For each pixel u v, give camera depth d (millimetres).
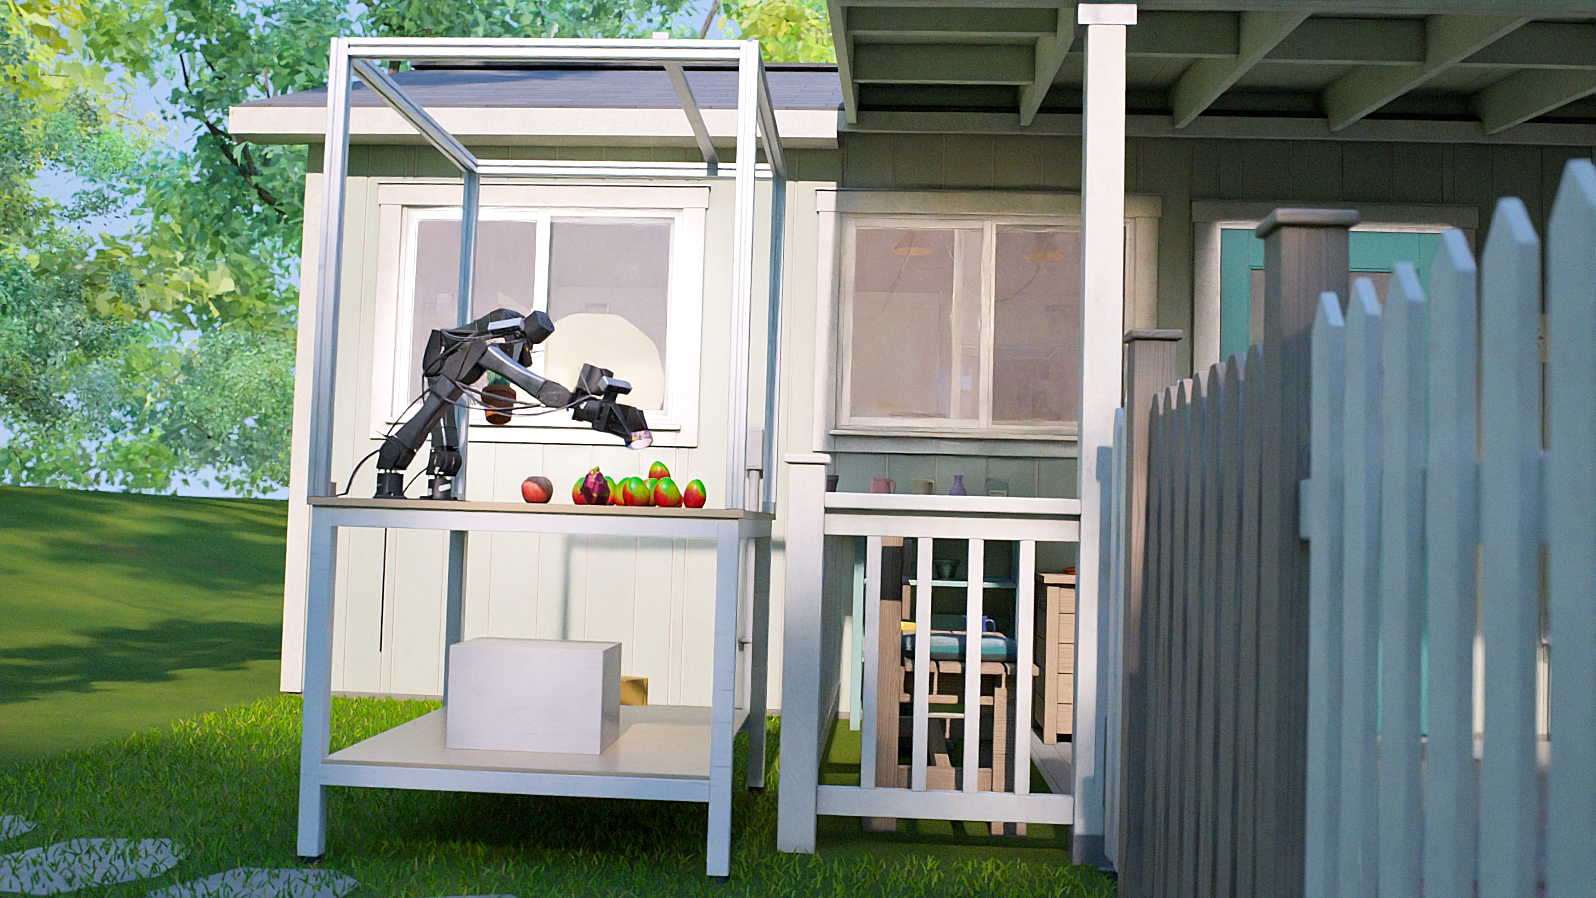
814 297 5801
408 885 2910
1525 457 1128
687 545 5776
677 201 5843
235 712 5216
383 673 5819
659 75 7466
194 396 14131
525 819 3558
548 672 3259
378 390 5878
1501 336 1165
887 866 3212
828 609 4429
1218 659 2282
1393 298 1426
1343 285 1820
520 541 5816
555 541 5807
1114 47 3389
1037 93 4976
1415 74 4582
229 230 20026
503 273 8316
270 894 2789
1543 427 5589
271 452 23041
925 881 3081
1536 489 1125
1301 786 1785
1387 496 1429
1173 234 5724
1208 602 2338
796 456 3366
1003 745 3566
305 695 3078
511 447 5842
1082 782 3289
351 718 5250
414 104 3625
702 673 5736
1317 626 1653
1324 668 1621
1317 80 5445
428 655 5811
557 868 3051
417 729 3533
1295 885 1778
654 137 5733
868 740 3353
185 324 21293
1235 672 2153
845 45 4345
